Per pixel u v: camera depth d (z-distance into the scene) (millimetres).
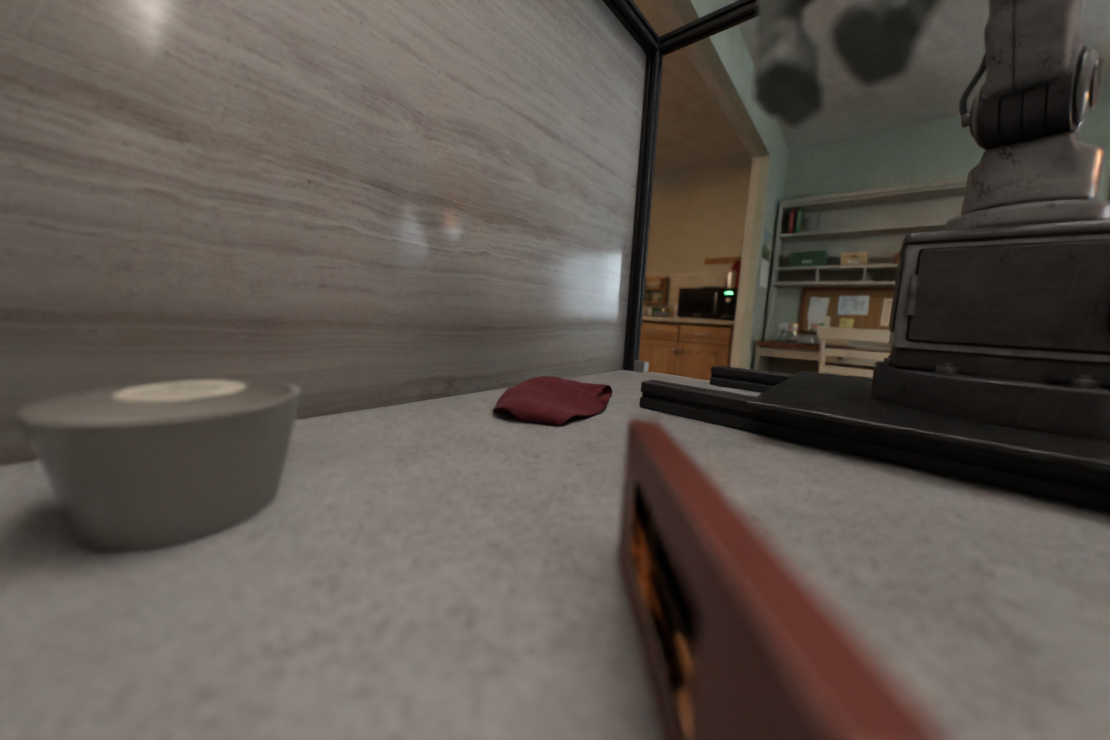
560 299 774
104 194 312
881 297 2952
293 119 403
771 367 3465
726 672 84
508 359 681
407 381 536
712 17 822
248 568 193
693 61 1841
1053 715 139
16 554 194
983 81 2286
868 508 294
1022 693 147
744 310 2958
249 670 140
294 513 245
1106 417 359
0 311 281
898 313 473
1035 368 405
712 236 3743
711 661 91
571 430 452
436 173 535
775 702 66
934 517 285
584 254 819
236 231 378
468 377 617
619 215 908
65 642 147
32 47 279
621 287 951
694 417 529
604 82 806
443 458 347
